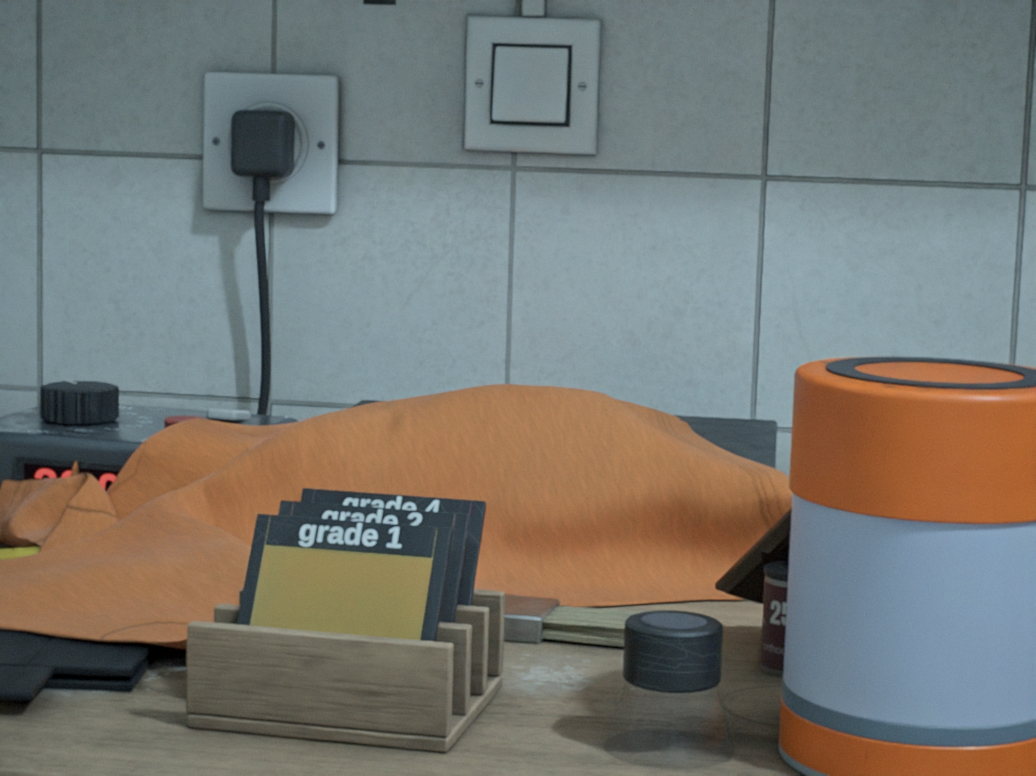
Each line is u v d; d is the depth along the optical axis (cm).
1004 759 73.4
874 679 73.3
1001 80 123.3
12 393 135.7
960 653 72.5
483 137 127.8
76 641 87.1
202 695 78.8
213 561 96.6
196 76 131.0
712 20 125.5
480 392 106.8
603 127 127.4
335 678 77.6
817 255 126.4
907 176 124.9
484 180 129.0
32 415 115.3
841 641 73.9
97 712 80.8
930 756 73.0
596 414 105.2
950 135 124.2
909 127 124.5
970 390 72.0
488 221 129.3
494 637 84.9
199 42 130.6
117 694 83.2
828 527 74.0
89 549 99.9
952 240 125.0
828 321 126.8
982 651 72.6
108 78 131.9
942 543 71.9
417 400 106.9
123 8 131.1
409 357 131.2
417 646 76.7
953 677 72.6
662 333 128.5
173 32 130.8
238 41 130.2
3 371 135.6
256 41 130.1
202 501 104.1
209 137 130.4
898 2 123.7
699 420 120.3
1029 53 122.9
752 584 93.8
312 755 76.5
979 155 124.1
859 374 74.5
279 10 129.6
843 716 74.1
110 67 131.8
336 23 129.1
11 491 109.0
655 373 128.9
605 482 102.8
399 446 104.6
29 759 75.1
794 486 75.9
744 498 102.1
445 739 77.0
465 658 79.4
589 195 128.1
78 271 133.9
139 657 85.0
